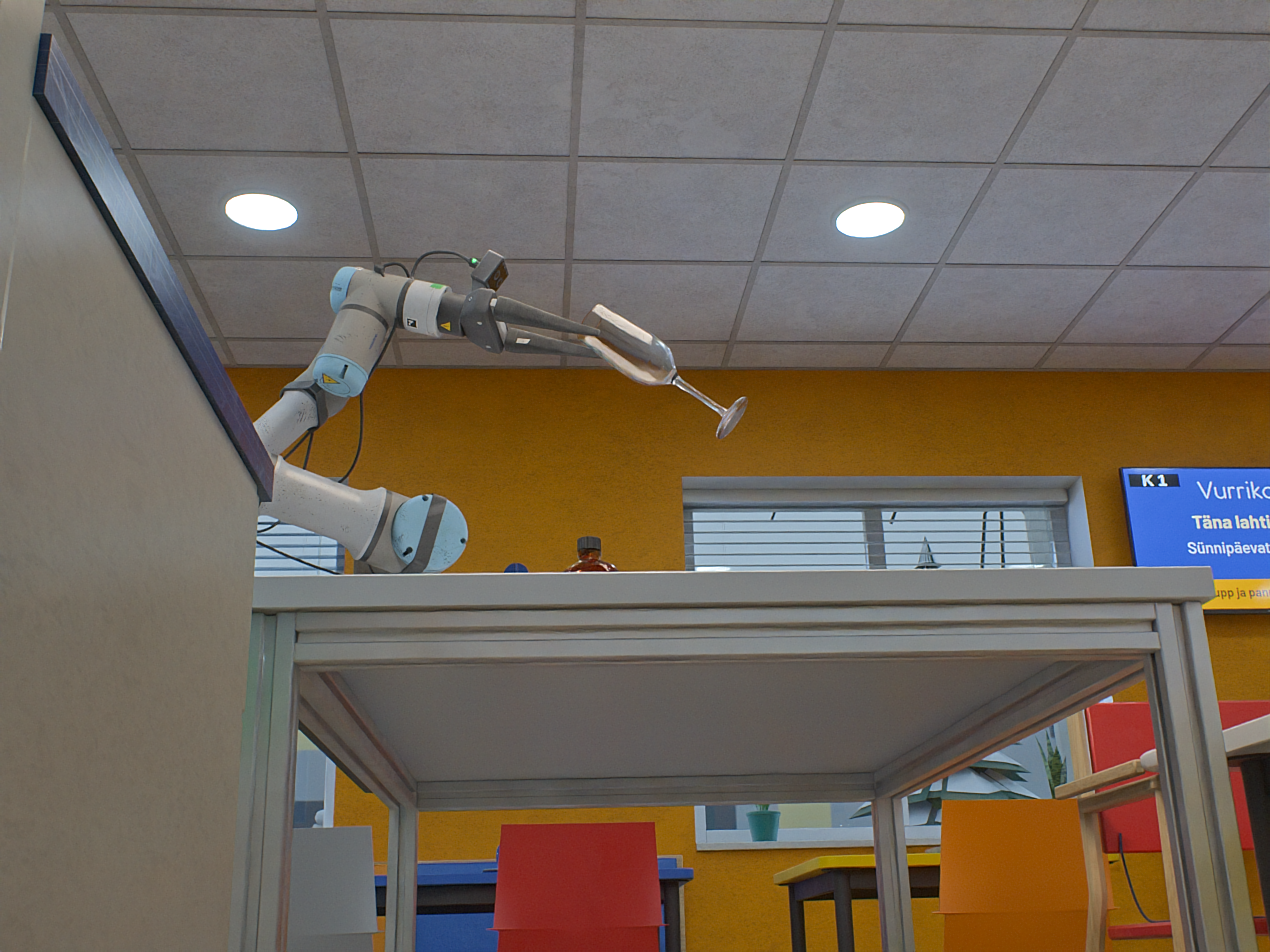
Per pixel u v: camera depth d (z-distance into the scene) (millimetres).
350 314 1688
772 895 4659
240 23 3298
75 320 644
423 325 1703
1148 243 4444
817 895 3448
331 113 3652
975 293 4745
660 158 3891
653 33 3376
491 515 5026
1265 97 3693
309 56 3423
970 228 4321
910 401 5298
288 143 3778
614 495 5086
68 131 623
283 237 4257
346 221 4177
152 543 774
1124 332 5077
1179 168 4016
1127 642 1269
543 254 4403
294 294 4615
